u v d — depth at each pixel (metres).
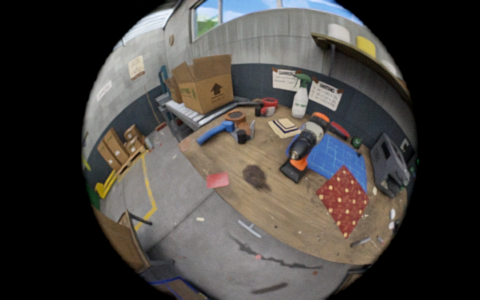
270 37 0.415
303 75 0.413
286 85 0.613
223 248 0.664
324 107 0.531
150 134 2.045
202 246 0.651
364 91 0.268
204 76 0.506
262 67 0.624
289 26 0.287
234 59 0.696
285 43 0.401
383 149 0.221
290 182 0.317
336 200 0.245
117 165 0.936
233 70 0.787
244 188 0.311
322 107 0.541
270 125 0.532
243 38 0.506
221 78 0.611
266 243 0.704
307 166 0.335
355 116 0.398
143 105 1.579
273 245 0.682
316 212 0.235
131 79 0.888
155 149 1.614
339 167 0.332
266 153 0.407
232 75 0.833
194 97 0.594
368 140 0.382
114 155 0.868
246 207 0.269
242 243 0.712
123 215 0.311
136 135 1.419
